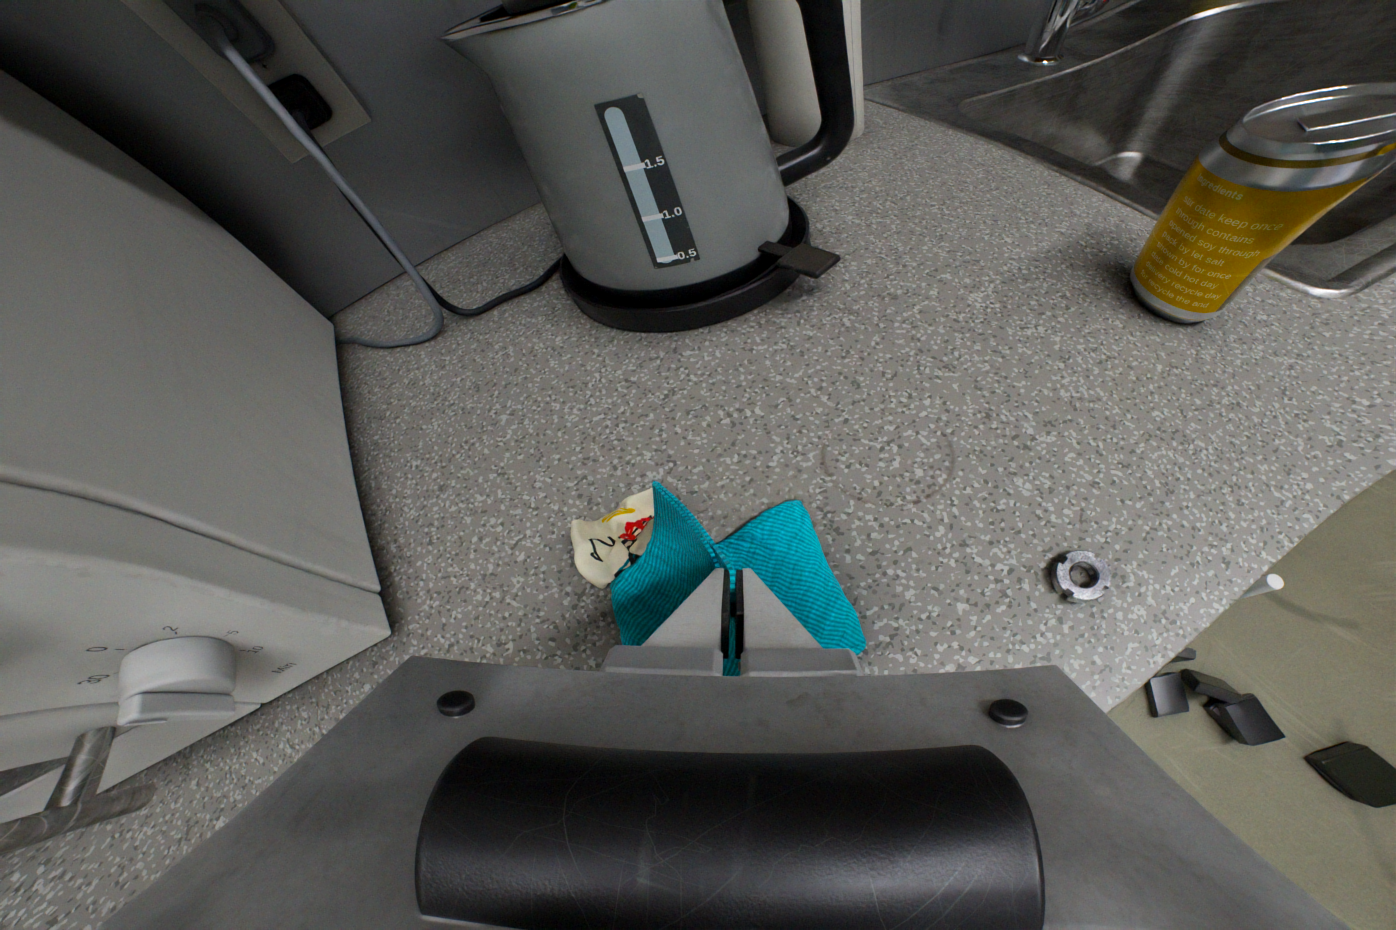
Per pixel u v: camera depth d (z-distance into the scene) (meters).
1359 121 0.168
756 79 0.448
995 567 0.224
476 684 0.082
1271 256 0.205
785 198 0.312
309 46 0.248
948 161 0.391
